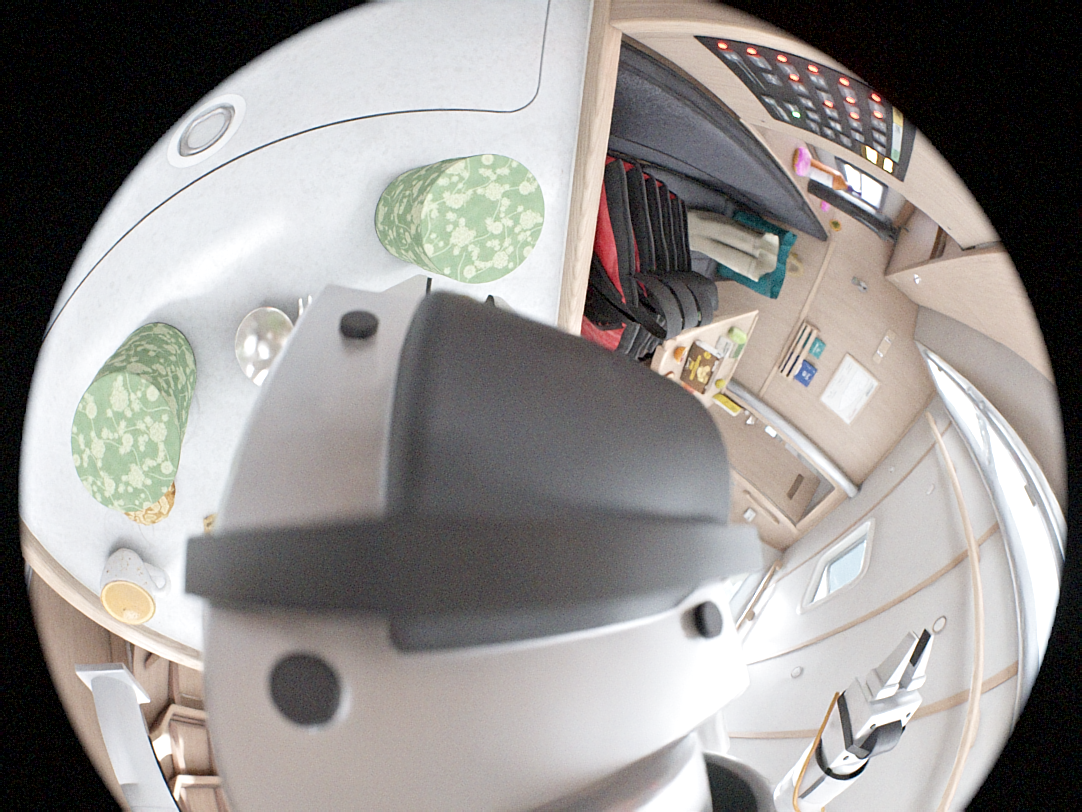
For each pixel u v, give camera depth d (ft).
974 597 0.734
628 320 1.039
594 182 0.631
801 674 3.124
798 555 6.792
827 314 4.269
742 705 3.871
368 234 0.479
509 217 0.438
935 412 2.697
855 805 0.728
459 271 0.469
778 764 2.042
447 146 0.404
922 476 2.681
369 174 0.366
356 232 0.457
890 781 0.603
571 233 0.786
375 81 0.165
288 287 0.438
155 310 0.208
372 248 0.511
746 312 4.089
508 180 0.374
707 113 0.580
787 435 6.349
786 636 4.415
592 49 0.221
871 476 4.892
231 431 0.528
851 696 0.473
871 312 3.370
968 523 1.131
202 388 0.408
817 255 3.647
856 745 0.376
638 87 0.454
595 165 0.581
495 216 0.422
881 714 0.342
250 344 0.436
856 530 4.314
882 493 3.976
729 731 3.490
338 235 0.434
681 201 1.054
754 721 3.207
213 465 0.526
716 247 2.824
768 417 6.539
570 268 0.880
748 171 1.208
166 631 0.533
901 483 3.349
